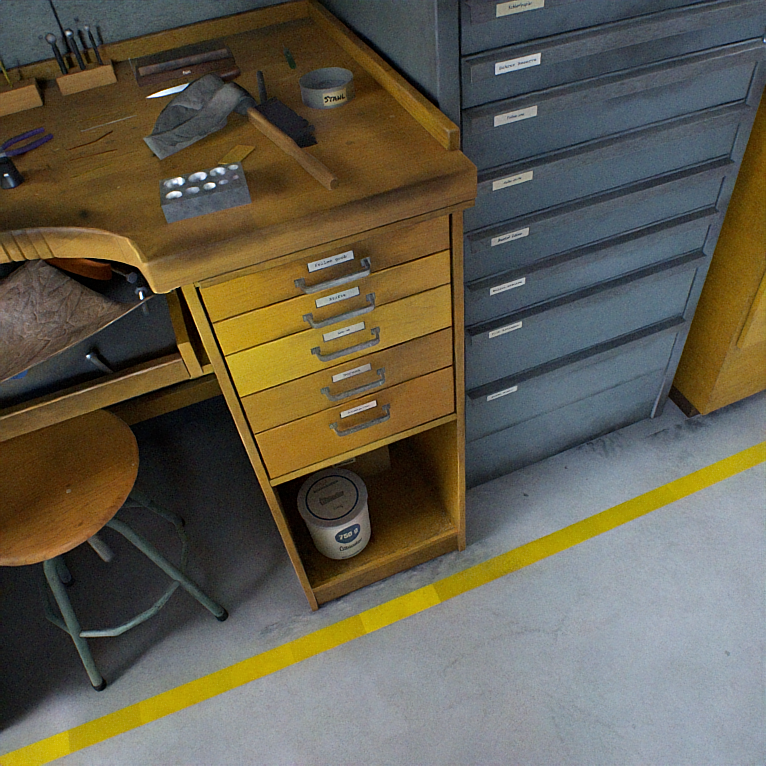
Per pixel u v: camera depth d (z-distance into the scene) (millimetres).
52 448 1211
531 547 1535
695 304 1475
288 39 1185
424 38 887
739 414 1741
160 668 1413
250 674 1389
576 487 1634
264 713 1332
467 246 1114
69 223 814
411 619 1443
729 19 972
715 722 1244
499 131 985
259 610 1487
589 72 973
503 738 1262
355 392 1006
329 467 1526
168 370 926
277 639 1437
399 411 1116
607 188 1143
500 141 998
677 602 1413
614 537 1533
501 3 831
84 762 1292
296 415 1029
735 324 1453
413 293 950
